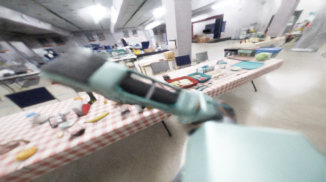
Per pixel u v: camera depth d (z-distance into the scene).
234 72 1.205
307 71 2.252
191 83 1.035
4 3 4.495
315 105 1.346
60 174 0.948
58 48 13.849
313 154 0.124
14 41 10.926
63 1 4.865
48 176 0.945
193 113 0.214
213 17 9.386
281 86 1.839
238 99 1.645
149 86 0.212
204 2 6.447
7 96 1.168
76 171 0.956
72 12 6.646
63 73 0.146
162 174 0.858
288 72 2.315
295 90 1.686
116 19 7.507
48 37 12.885
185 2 1.964
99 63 0.181
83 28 12.573
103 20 9.827
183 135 1.169
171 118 1.434
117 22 8.626
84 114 0.781
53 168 0.561
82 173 0.935
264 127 1.142
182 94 0.226
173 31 2.290
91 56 0.172
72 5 5.586
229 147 0.143
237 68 1.269
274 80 2.062
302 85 1.792
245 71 1.194
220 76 1.142
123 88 0.194
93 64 0.172
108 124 0.662
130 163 0.964
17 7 5.014
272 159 0.125
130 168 0.926
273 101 1.508
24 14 5.878
